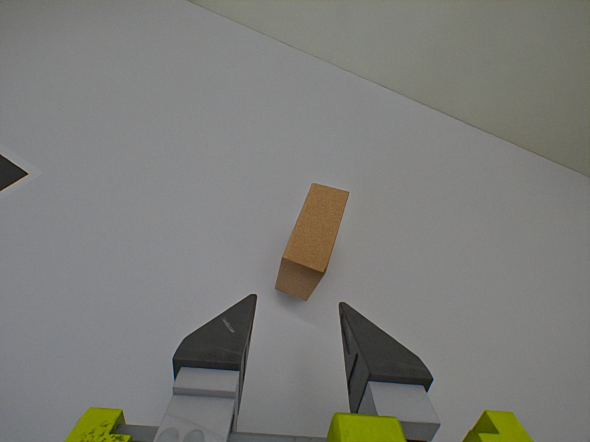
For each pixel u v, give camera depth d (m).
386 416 0.088
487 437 0.090
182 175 0.277
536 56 0.306
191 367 0.101
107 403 0.174
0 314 0.192
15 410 0.166
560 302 0.257
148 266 0.223
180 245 0.237
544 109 0.337
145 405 0.176
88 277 0.213
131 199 0.254
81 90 0.323
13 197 0.240
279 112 0.350
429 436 0.095
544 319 0.246
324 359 0.204
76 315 0.198
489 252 0.277
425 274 0.254
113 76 0.344
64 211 0.239
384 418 0.087
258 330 0.209
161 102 0.330
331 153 0.322
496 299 0.250
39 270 0.211
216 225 0.252
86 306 0.202
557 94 0.320
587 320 0.251
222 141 0.309
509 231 0.295
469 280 0.256
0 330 0.187
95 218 0.239
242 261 0.236
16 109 0.294
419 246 0.269
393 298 0.237
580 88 0.307
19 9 0.395
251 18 0.443
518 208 0.316
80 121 0.297
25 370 0.177
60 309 0.198
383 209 0.288
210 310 0.212
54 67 0.338
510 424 0.095
